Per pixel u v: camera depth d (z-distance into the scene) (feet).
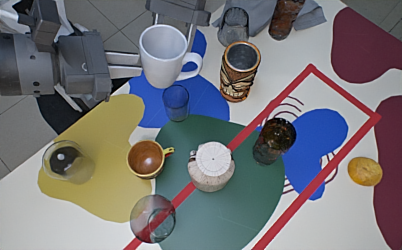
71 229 2.336
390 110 2.722
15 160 4.977
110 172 2.496
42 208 2.391
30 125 5.199
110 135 2.613
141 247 2.291
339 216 2.387
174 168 2.512
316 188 2.463
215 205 2.406
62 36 1.571
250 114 2.697
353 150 2.584
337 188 2.466
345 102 2.748
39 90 1.484
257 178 2.488
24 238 2.314
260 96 2.763
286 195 2.440
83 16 6.045
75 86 1.543
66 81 1.498
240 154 2.561
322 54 2.933
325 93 2.780
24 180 2.469
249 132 2.634
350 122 2.677
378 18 5.141
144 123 2.656
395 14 4.875
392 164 2.544
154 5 1.776
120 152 2.558
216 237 2.320
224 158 1.945
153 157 2.493
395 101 2.754
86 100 4.017
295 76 2.843
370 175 2.391
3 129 5.169
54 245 2.296
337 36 3.009
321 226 2.359
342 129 2.652
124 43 5.828
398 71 2.867
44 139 5.110
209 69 2.863
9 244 2.300
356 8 5.304
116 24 5.987
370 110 2.719
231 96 2.631
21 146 5.063
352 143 2.606
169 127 2.645
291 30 3.034
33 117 5.252
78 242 2.303
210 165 1.927
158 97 2.750
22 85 1.424
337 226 2.361
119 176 2.484
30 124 5.205
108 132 2.623
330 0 3.171
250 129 2.644
